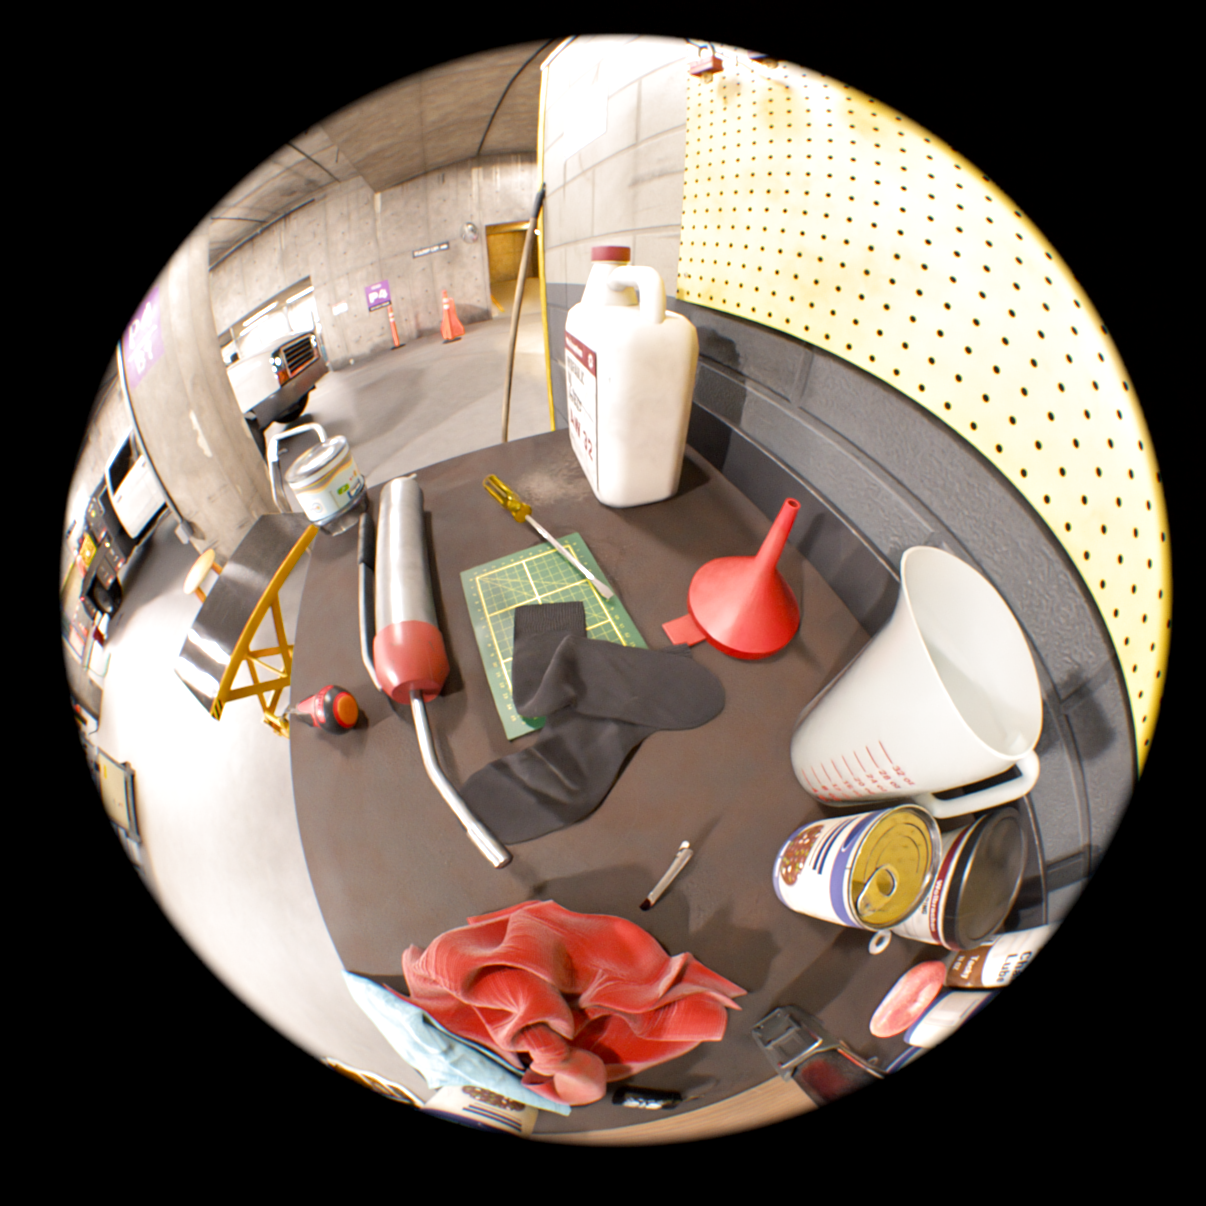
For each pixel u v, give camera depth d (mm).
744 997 108
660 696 260
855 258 139
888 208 75
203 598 872
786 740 240
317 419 3108
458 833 192
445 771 220
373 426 2613
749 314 278
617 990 108
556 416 1221
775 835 194
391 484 346
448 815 199
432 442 2268
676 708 255
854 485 280
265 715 815
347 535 377
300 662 261
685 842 196
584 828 203
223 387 773
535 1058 51
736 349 346
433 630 249
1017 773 120
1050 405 59
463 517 392
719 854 189
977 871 75
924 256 84
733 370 369
